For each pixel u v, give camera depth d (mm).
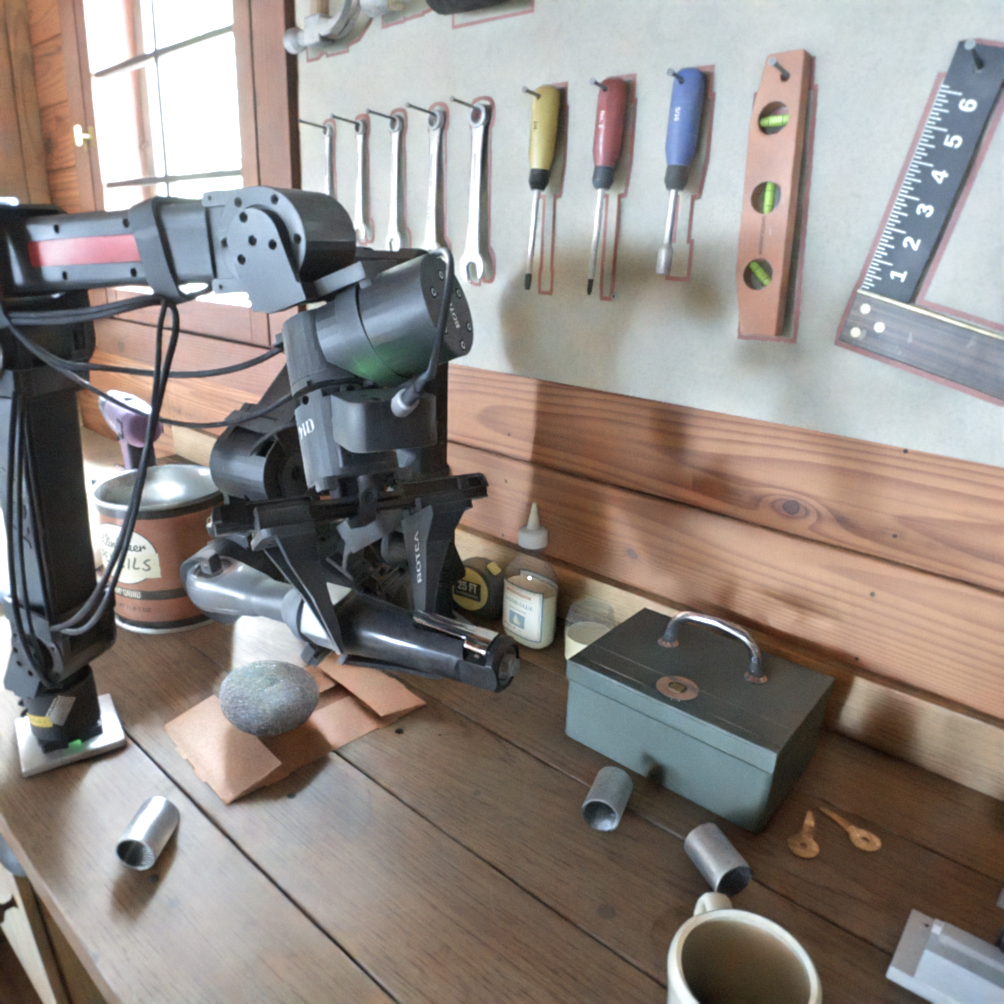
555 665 826
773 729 587
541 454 912
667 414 782
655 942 496
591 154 728
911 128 542
